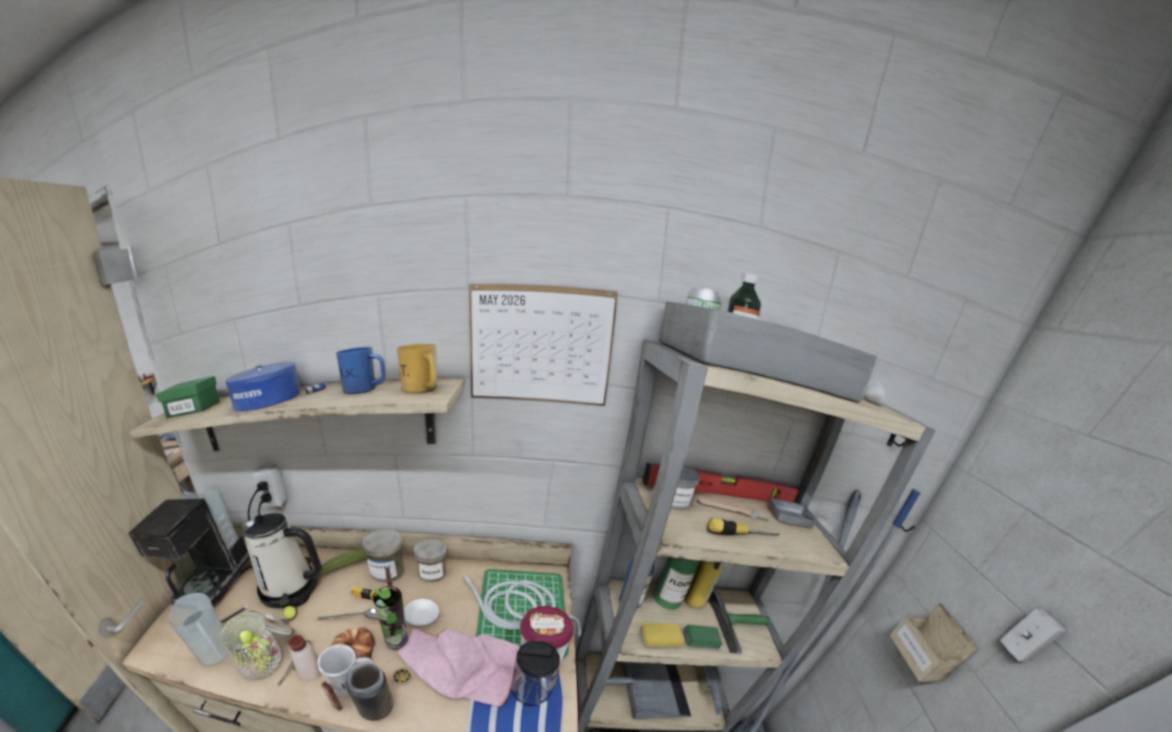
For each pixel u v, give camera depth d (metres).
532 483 0.992
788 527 0.748
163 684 0.939
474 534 1.127
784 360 0.452
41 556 0.618
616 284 0.645
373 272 0.699
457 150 0.509
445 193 0.572
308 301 0.751
